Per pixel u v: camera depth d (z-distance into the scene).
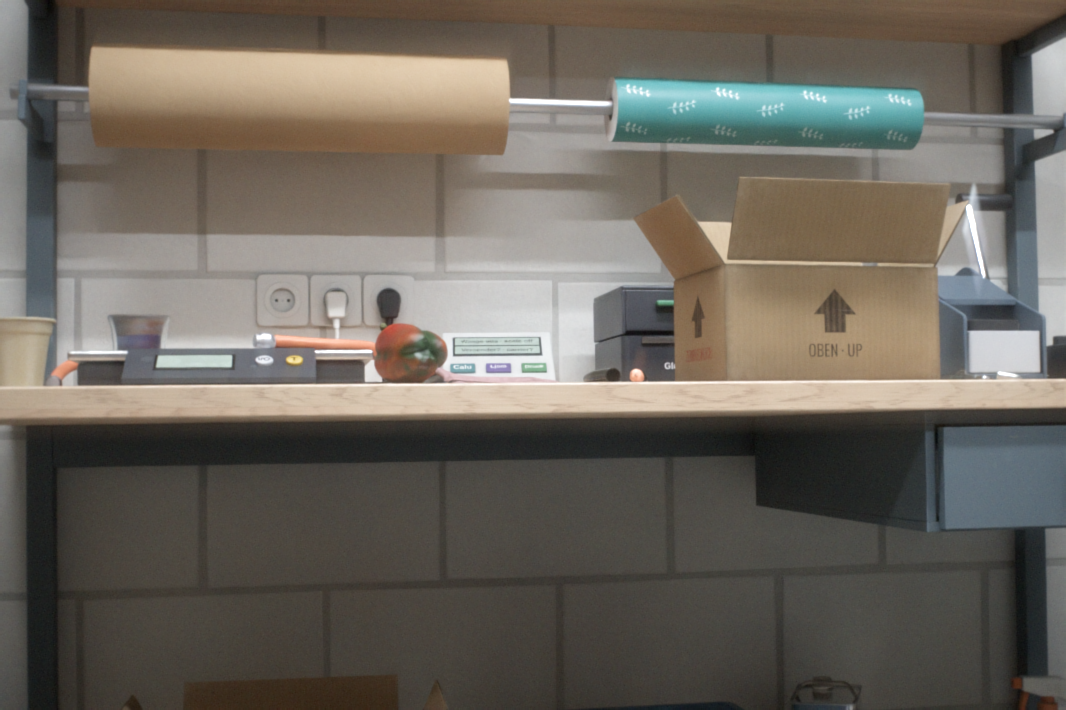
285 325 2.281
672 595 2.401
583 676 2.366
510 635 2.345
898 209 1.721
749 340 1.700
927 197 1.724
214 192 2.274
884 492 1.847
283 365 1.680
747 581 2.428
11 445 2.201
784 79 2.471
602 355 2.254
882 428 1.852
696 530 2.413
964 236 2.528
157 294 2.251
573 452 2.320
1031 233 2.499
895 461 1.812
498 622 2.342
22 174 2.216
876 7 2.302
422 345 1.626
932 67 2.527
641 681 2.385
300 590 2.282
